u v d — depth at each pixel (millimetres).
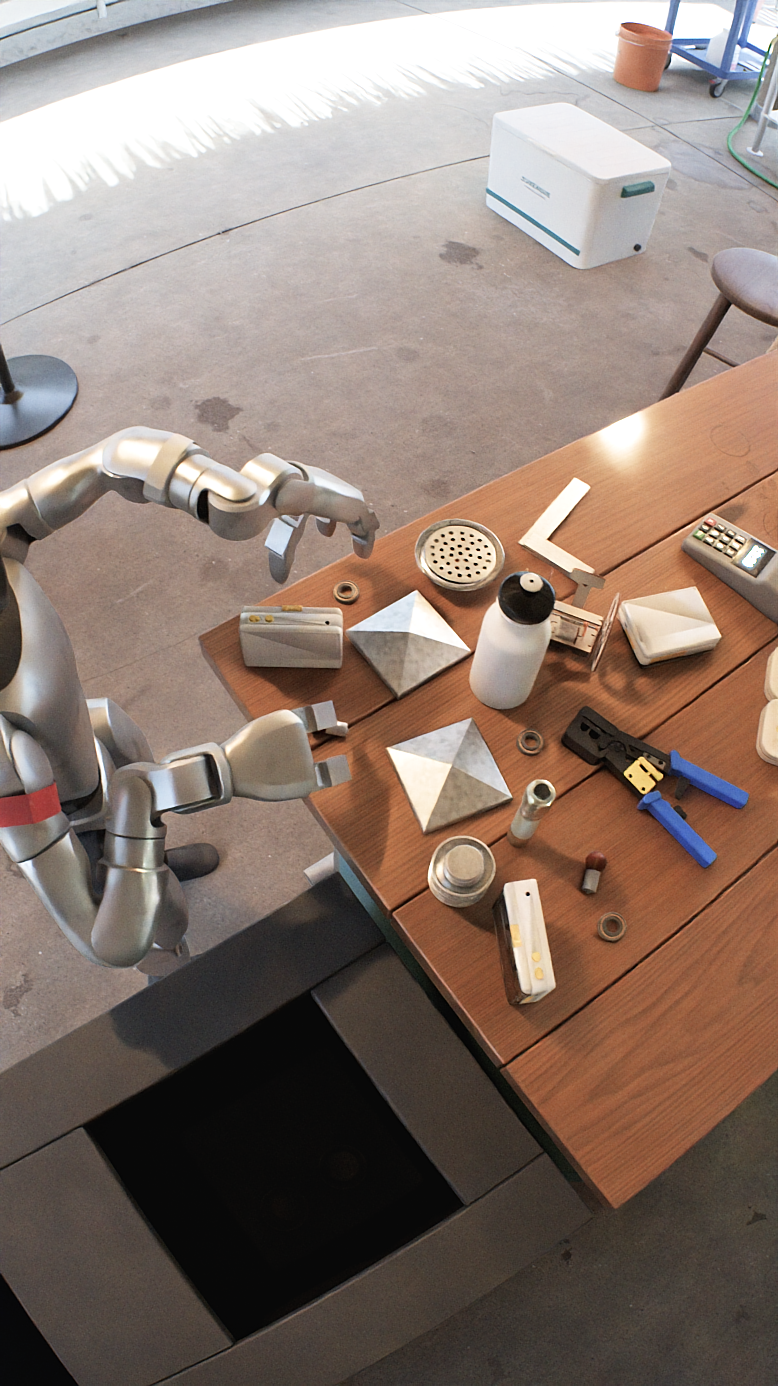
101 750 1181
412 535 1155
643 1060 864
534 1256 833
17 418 2444
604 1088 850
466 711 1043
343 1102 1603
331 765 914
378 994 969
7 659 815
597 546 1160
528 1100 853
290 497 879
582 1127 831
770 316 1851
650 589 1133
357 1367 768
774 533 1190
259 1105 1594
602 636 1044
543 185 2762
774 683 1053
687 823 987
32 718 820
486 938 922
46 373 2539
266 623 992
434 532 1129
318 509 934
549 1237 843
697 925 932
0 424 2435
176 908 1263
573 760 1019
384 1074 928
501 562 1109
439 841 970
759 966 910
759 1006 889
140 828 828
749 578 1102
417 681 1046
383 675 1049
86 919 821
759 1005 890
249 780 857
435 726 1033
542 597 892
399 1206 1454
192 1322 785
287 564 979
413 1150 1458
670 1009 889
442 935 923
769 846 975
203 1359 765
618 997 895
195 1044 935
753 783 1011
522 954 835
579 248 2829
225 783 842
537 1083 853
